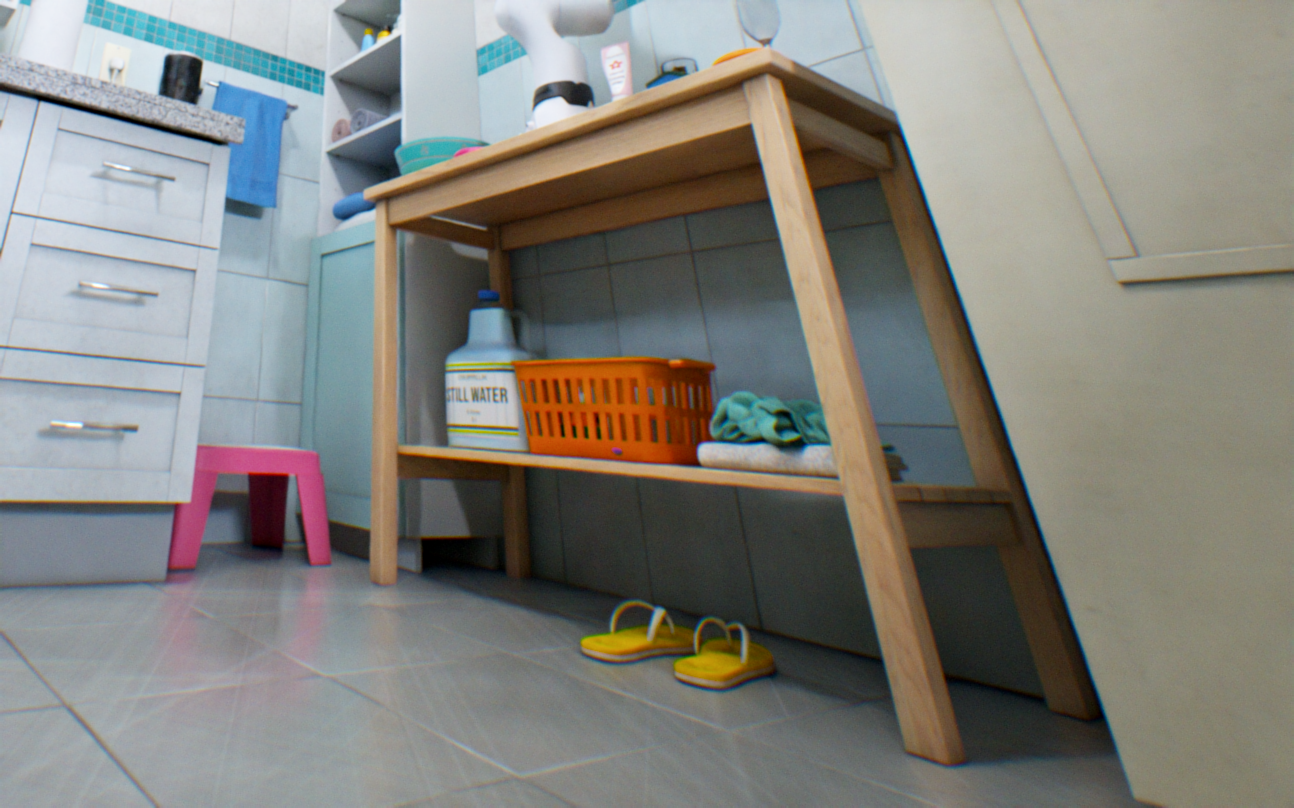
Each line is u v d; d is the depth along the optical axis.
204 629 1.020
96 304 1.366
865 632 1.107
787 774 0.671
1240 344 0.665
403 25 2.145
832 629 1.141
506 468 1.647
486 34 2.252
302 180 2.253
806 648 1.124
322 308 2.040
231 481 1.811
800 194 0.980
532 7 1.607
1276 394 0.642
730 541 1.293
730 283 1.424
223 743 0.662
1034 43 0.845
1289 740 0.585
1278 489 0.626
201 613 1.103
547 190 1.627
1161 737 0.632
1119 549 0.683
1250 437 0.645
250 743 0.665
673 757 0.693
